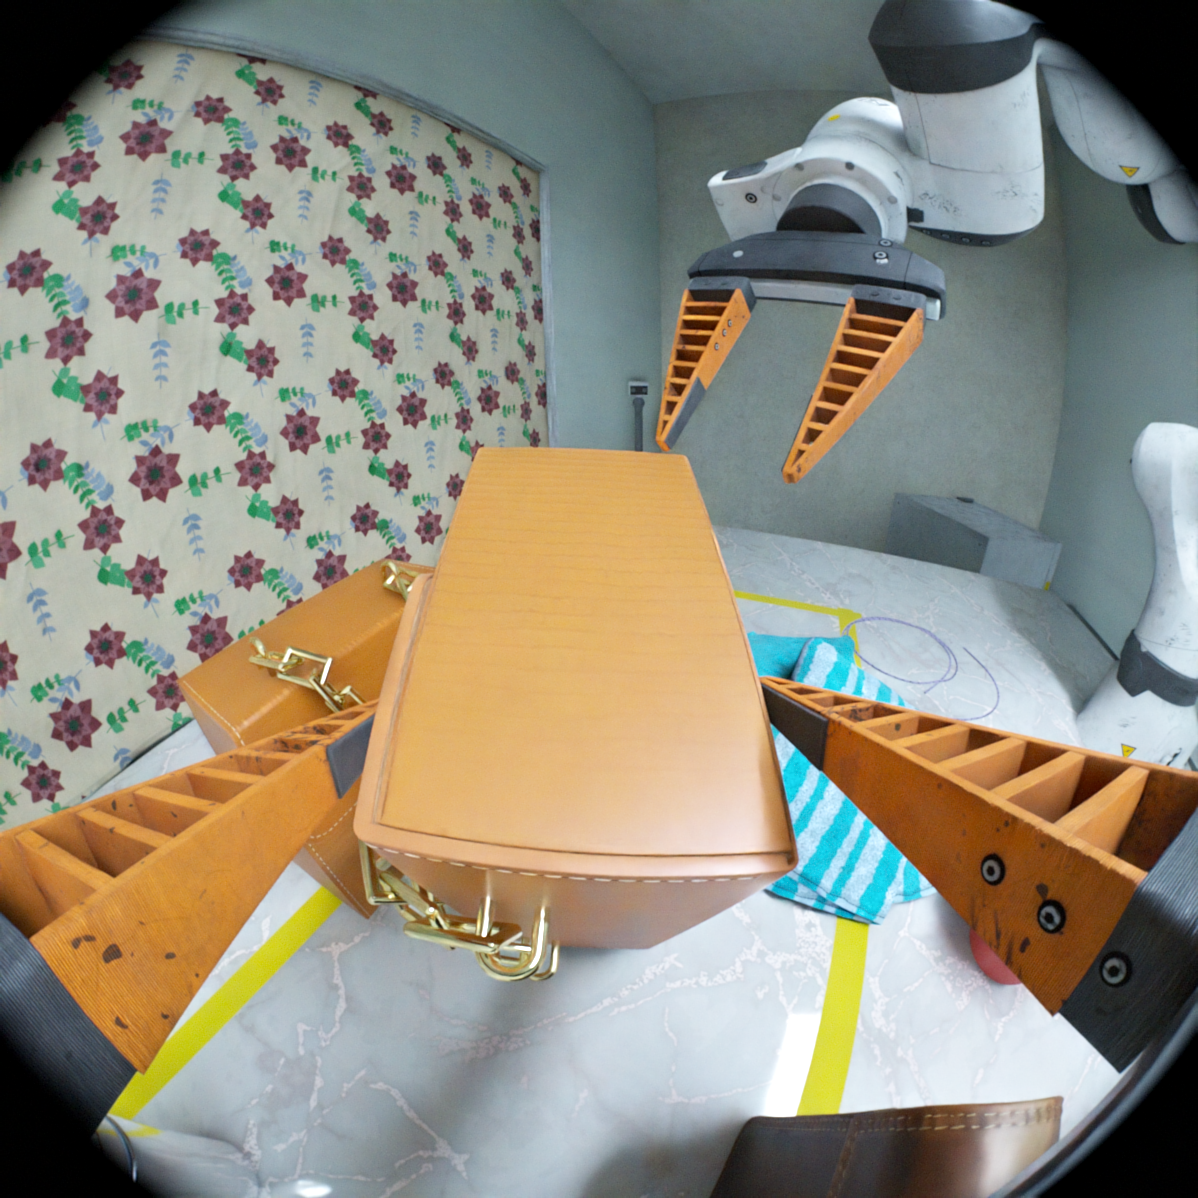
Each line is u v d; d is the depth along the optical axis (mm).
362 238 465
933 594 660
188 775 52
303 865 248
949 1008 146
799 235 172
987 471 1274
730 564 786
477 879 83
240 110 196
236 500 435
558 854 75
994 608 605
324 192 375
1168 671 196
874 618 588
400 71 364
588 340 1195
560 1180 97
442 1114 127
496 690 102
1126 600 657
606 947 198
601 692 104
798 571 754
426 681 103
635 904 92
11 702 182
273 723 183
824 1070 139
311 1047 146
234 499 432
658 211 1404
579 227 997
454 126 491
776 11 444
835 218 154
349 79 276
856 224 150
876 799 60
